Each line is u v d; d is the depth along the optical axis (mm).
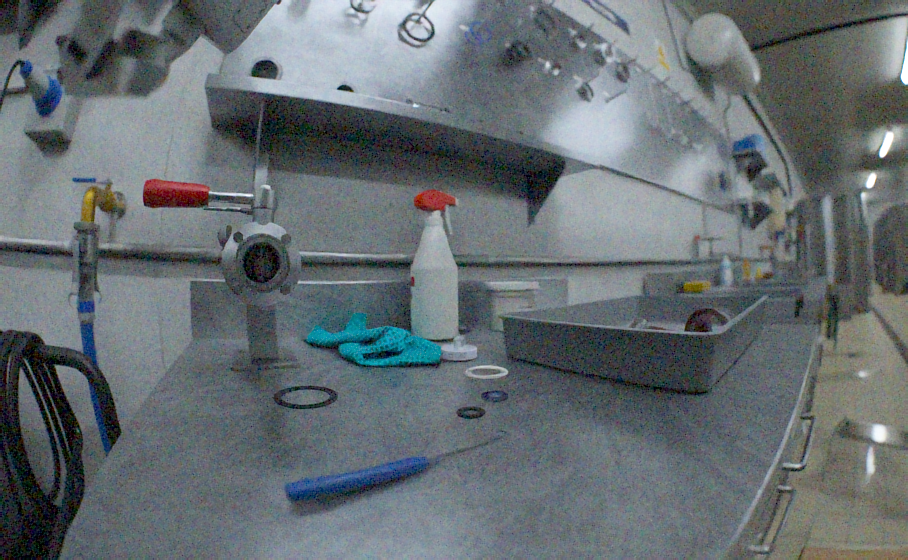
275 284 267
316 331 548
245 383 299
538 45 1018
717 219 1907
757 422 194
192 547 73
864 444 922
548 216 999
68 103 274
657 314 681
